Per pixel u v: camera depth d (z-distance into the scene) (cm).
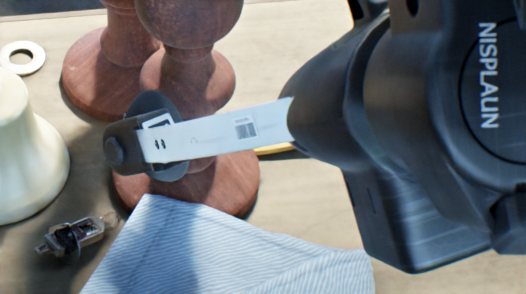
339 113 33.2
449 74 26.1
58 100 69.8
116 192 64.2
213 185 62.9
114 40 68.2
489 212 26.6
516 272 60.1
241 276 60.1
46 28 74.3
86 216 63.7
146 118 49.4
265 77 70.8
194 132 42.7
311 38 73.2
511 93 26.2
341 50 34.2
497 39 26.2
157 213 62.2
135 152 51.1
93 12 75.3
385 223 33.6
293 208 63.7
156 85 59.2
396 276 60.3
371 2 33.9
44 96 70.1
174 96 58.7
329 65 34.4
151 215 62.1
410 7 28.9
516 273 60.1
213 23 54.7
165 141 45.6
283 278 57.7
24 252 62.0
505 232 26.2
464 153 26.1
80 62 70.3
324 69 34.7
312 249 61.0
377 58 30.9
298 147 37.5
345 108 32.8
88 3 191.4
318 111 34.3
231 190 63.1
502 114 26.1
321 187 64.7
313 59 37.0
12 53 72.6
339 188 64.6
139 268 60.5
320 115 34.2
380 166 33.0
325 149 34.9
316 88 34.7
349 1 36.0
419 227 32.7
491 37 26.2
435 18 26.8
